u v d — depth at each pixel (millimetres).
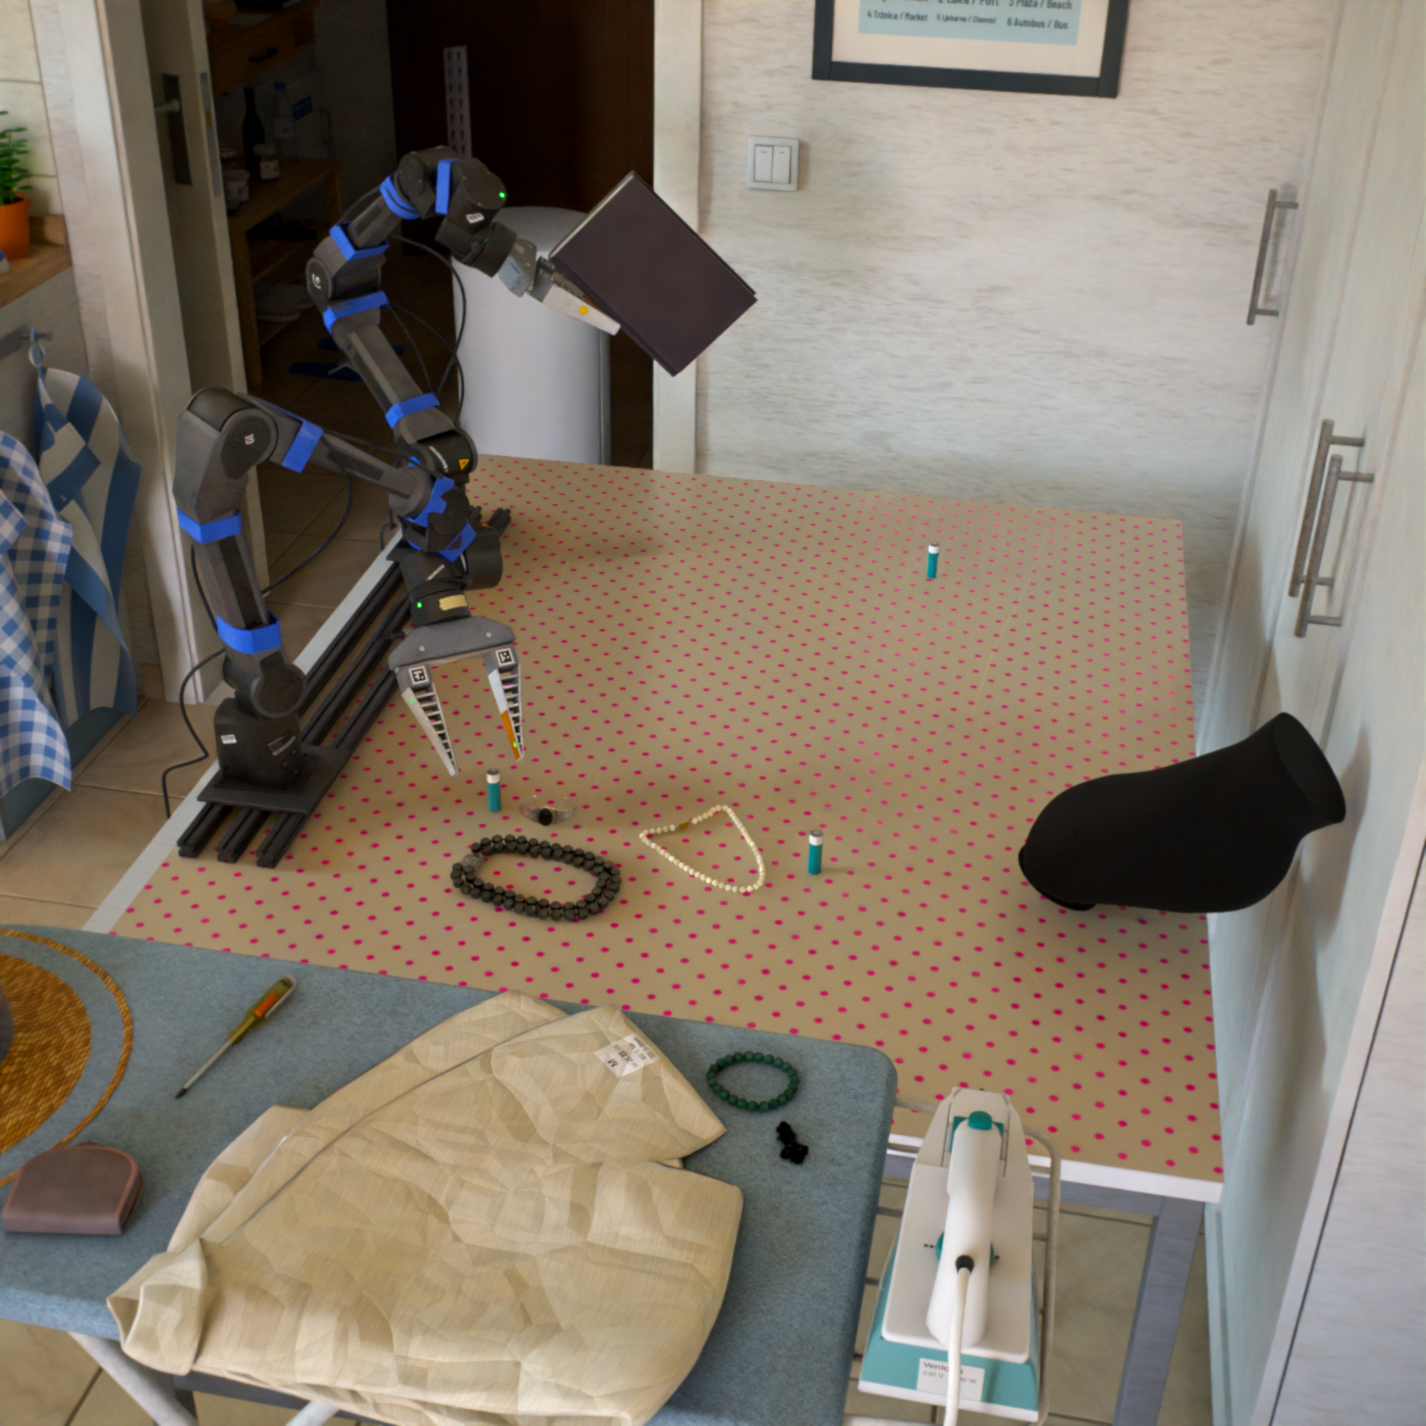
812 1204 1302
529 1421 1128
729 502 2722
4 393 3009
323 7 5745
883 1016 1728
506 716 2023
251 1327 1154
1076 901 1773
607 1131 1339
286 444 1813
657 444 3118
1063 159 2750
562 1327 1158
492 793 1996
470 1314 1178
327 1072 1410
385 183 2286
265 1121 1346
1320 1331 1769
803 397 3023
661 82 2800
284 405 4934
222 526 1821
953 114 2749
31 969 1508
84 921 2990
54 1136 1346
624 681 2260
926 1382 1154
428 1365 1136
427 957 1791
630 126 5748
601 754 2115
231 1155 1318
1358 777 1737
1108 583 2515
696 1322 1165
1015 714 2209
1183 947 1826
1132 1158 1574
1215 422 2906
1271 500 2613
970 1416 2197
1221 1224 2262
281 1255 1217
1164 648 2358
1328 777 1741
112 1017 1460
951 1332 1060
